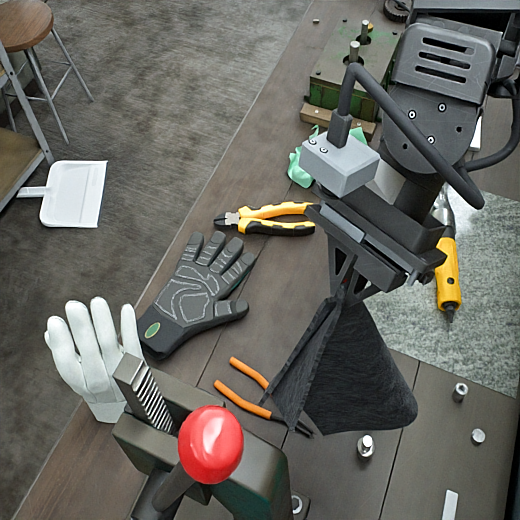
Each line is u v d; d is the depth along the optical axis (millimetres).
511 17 396
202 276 961
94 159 2380
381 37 1216
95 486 812
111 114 2530
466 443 828
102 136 2455
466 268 991
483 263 996
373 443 802
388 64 1166
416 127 297
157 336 887
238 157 1157
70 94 2613
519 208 1060
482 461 813
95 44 2814
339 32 1230
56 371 1858
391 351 911
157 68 2696
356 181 315
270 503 487
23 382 1841
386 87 1217
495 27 369
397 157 336
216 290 947
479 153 1142
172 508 497
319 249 1025
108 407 814
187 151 2388
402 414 603
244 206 1086
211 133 2443
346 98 301
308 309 958
